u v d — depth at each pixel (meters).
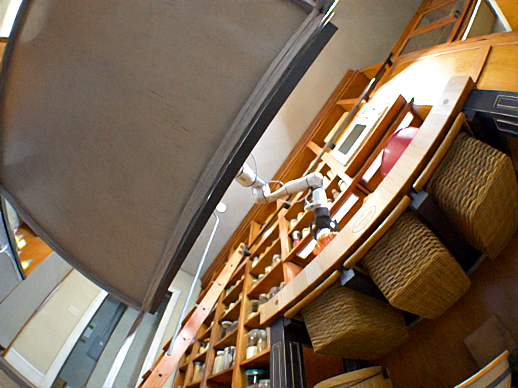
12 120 0.441
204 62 0.421
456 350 0.386
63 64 0.388
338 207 1.213
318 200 0.940
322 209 0.958
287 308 0.703
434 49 0.825
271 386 0.487
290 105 2.452
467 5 0.570
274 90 0.447
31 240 1.364
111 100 0.450
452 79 0.424
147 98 0.453
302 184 1.063
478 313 0.396
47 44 0.345
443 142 0.419
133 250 0.653
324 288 0.606
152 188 0.553
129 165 0.526
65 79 0.410
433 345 0.488
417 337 0.577
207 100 0.459
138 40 0.388
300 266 1.386
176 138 0.496
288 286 0.759
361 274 0.566
